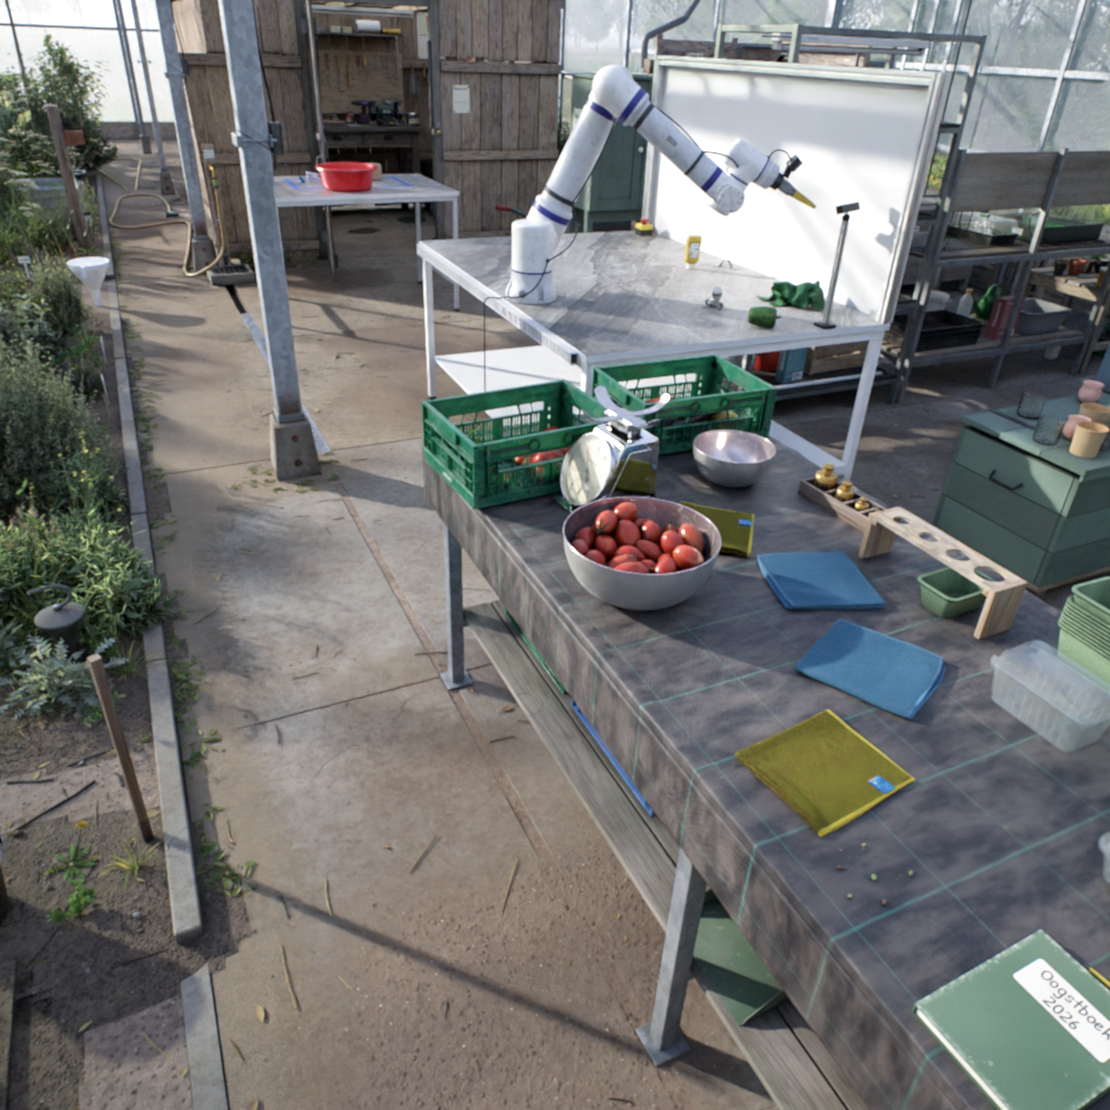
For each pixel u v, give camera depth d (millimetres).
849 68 3192
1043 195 4648
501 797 2245
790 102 3561
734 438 2189
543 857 2083
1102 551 3135
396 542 3351
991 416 3205
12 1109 1555
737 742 1329
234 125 6693
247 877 2004
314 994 1767
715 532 1662
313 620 2888
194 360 5082
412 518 3522
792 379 4660
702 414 2245
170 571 3113
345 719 2477
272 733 2417
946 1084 901
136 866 1975
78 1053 1646
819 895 1093
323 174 5560
